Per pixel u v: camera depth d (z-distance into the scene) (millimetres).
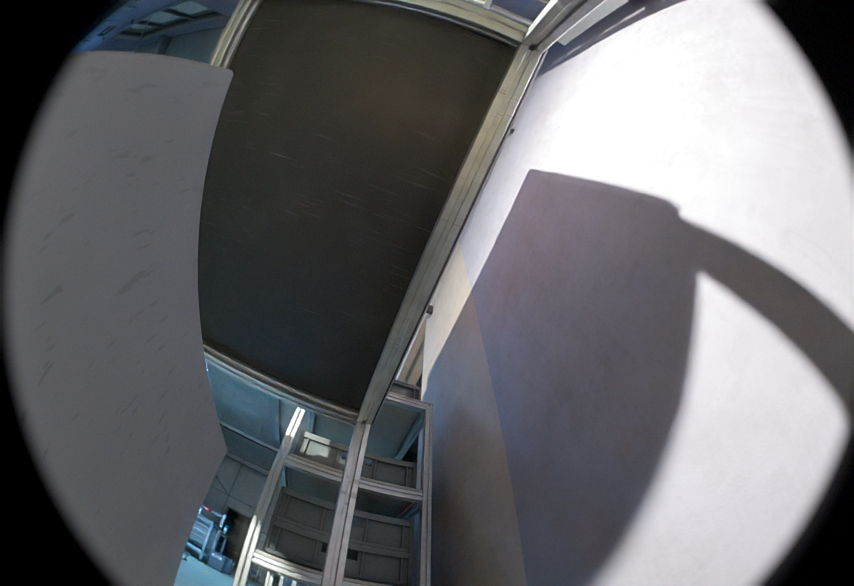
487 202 1755
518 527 433
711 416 200
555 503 387
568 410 484
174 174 52
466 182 415
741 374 177
